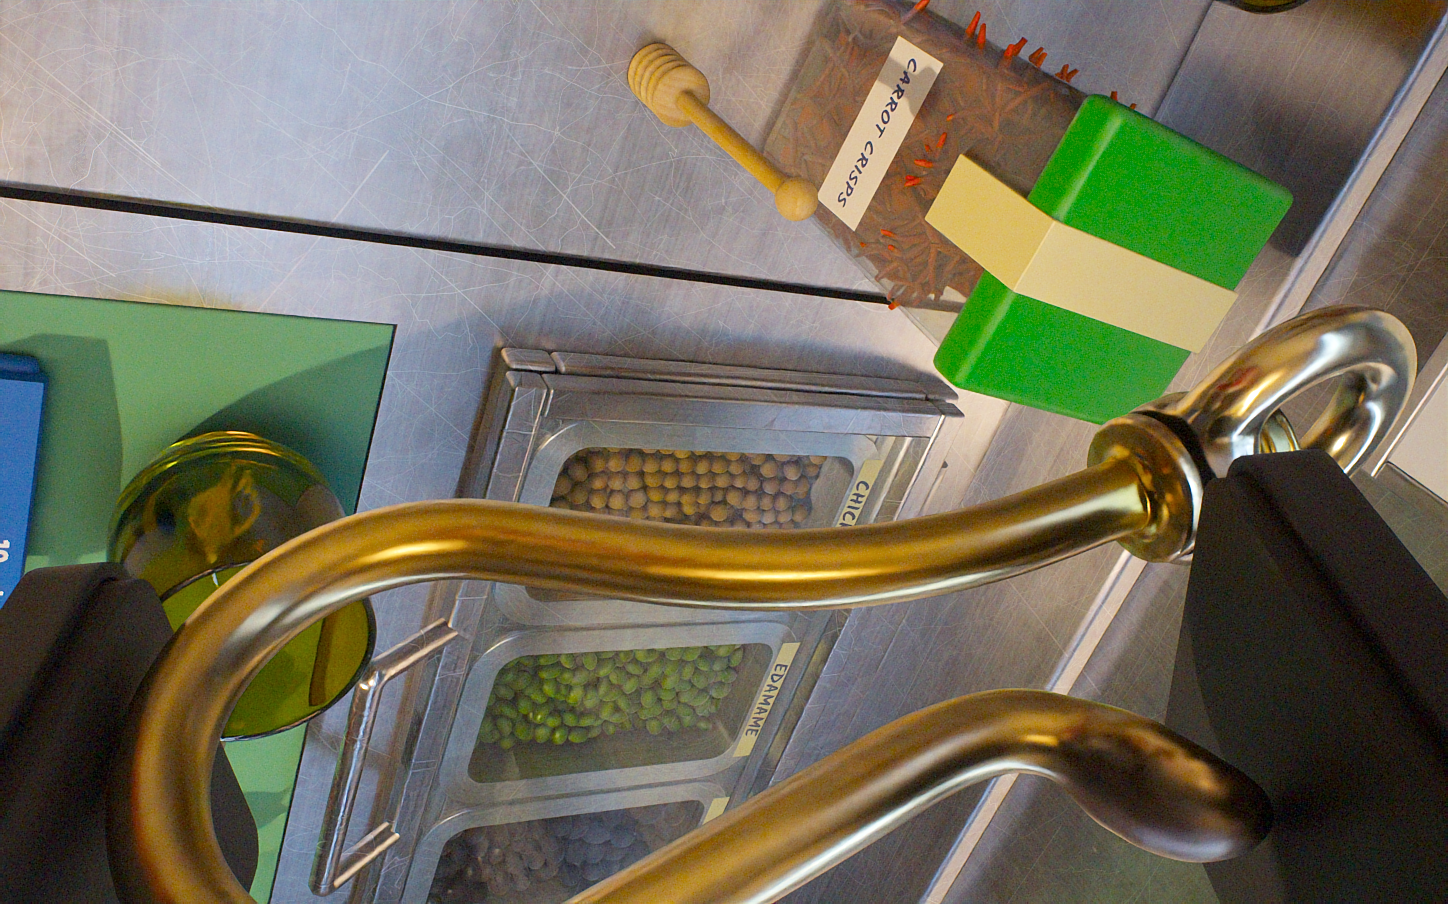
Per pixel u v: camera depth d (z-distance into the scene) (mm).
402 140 406
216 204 393
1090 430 563
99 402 414
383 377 457
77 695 76
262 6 366
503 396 457
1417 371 456
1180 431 96
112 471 430
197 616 84
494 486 471
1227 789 76
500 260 446
